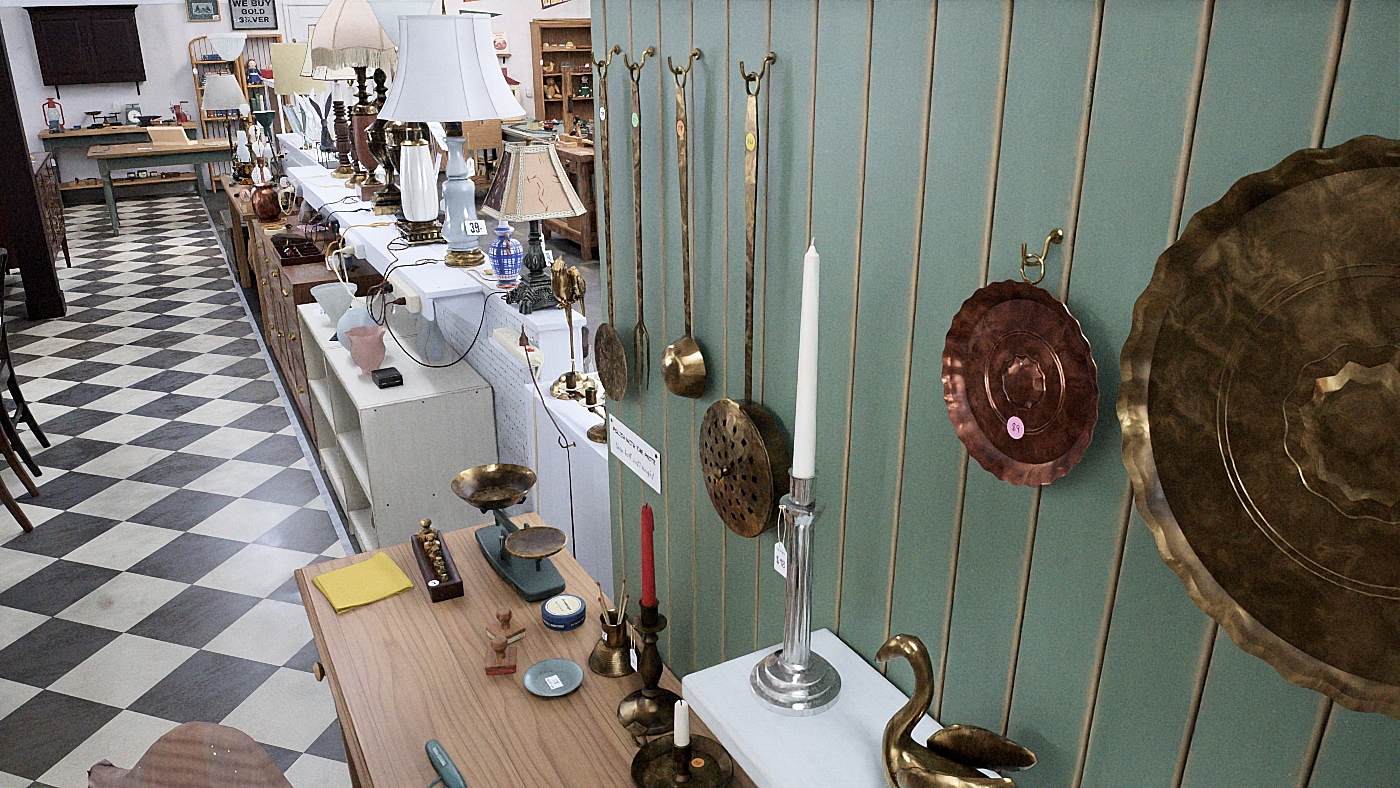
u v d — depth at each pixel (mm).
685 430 1431
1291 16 581
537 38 12538
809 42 1006
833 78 983
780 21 1044
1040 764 894
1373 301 551
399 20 2894
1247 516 641
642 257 1454
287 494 4021
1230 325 632
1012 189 803
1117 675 795
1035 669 879
